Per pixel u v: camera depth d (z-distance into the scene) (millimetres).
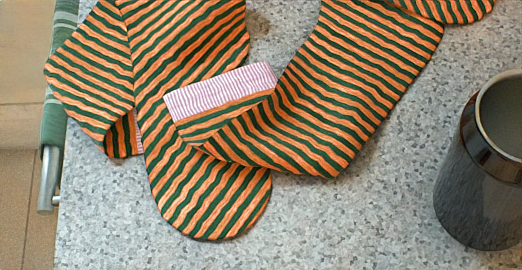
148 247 515
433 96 564
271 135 539
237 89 564
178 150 545
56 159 677
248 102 559
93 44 587
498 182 423
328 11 596
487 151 420
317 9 602
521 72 433
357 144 537
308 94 562
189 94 561
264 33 592
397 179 534
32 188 1543
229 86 566
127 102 558
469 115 433
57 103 698
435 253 509
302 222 521
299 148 530
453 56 580
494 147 411
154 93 563
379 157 542
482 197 445
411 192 529
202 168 538
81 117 547
